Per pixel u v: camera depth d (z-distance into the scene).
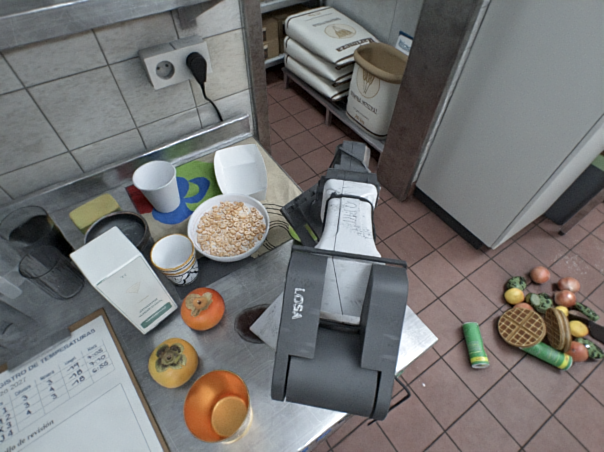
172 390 0.562
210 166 0.876
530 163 1.351
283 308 0.254
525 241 1.840
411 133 1.681
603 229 1.893
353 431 1.308
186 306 0.597
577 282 1.605
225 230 0.693
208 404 0.524
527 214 1.531
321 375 0.255
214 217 0.712
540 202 1.505
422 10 1.339
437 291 1.659
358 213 0.346
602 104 1.075
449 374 1.432
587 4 0.999
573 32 1.055
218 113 0.883
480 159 1.533
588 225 1.909
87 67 0.655
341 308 0.293
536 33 1.138
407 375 1.428
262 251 0.723
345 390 0.253
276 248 0.730
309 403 0.264
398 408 1.354
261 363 0.589
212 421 0.526
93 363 0.582
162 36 0.692
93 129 0.740
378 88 1.859
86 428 0.525
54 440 0.515
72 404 0.544
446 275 1.712
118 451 0.507
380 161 1.985
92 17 0.390
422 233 1.865
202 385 0.479
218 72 0.814
